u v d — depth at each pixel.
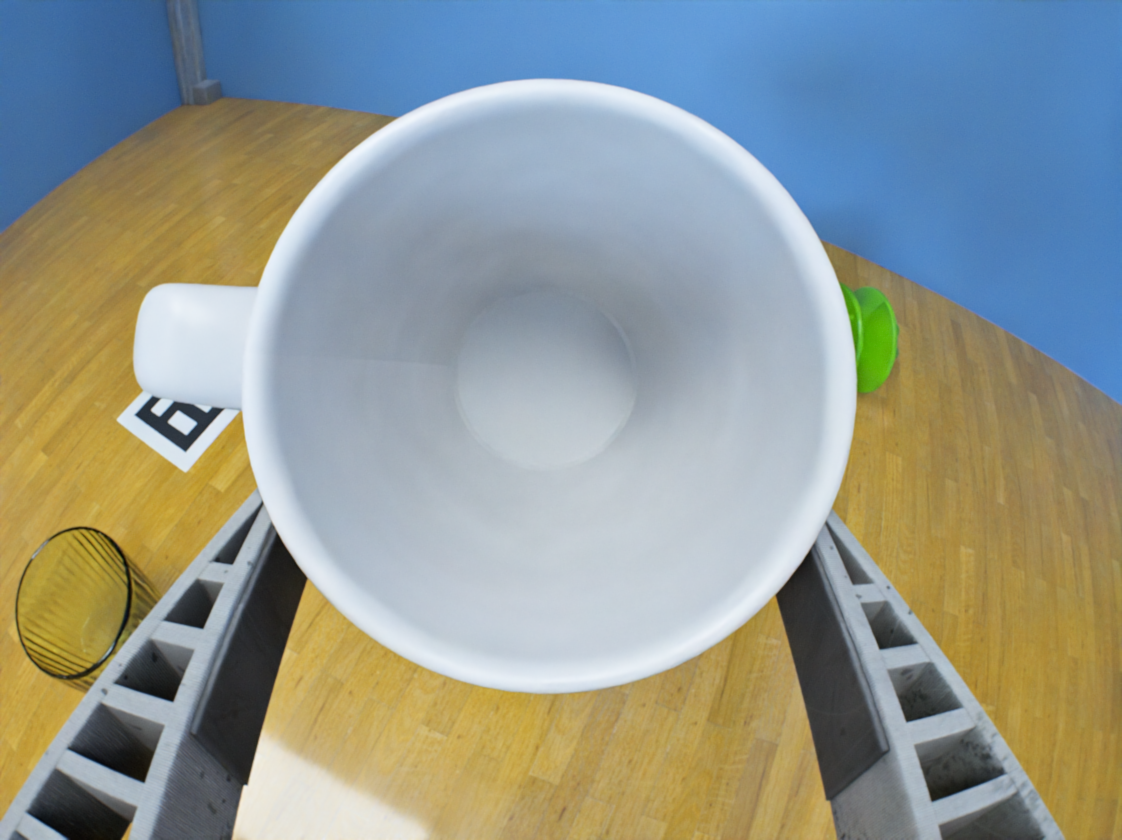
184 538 0.330
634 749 0.285
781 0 0.449
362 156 0.069
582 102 0.070
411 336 0.136
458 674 0.076
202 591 0.070
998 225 0.502
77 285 0.475
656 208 0.100
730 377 0.115
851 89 0.487
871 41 0.438
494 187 0.100
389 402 0.127
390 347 0.125
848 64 0.468
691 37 0.520
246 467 0.370
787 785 0.272
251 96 0.780
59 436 0.361
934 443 0.447
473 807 0.258
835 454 0.074
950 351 0.533
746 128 0.573
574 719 0.294
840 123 0.520
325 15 0.634
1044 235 0.475
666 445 0.142
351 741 0.272
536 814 0.258
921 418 0.464
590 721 0.294
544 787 0.268
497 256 0.140
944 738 0.053
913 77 0.443
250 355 0.071
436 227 0.107
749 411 0.105
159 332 0.076
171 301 0.076
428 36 0.622
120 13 0.554
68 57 0.511
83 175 0.633
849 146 0.534
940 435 0.454
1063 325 0.529
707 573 0.088
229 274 0.494
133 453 0.363
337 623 0.313
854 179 0.558
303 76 0.723
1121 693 0.288
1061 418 0.496
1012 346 0.563
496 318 0.165
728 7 0.478
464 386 0.167
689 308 0.126
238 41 0.702
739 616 0.076
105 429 0.372
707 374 0.127
